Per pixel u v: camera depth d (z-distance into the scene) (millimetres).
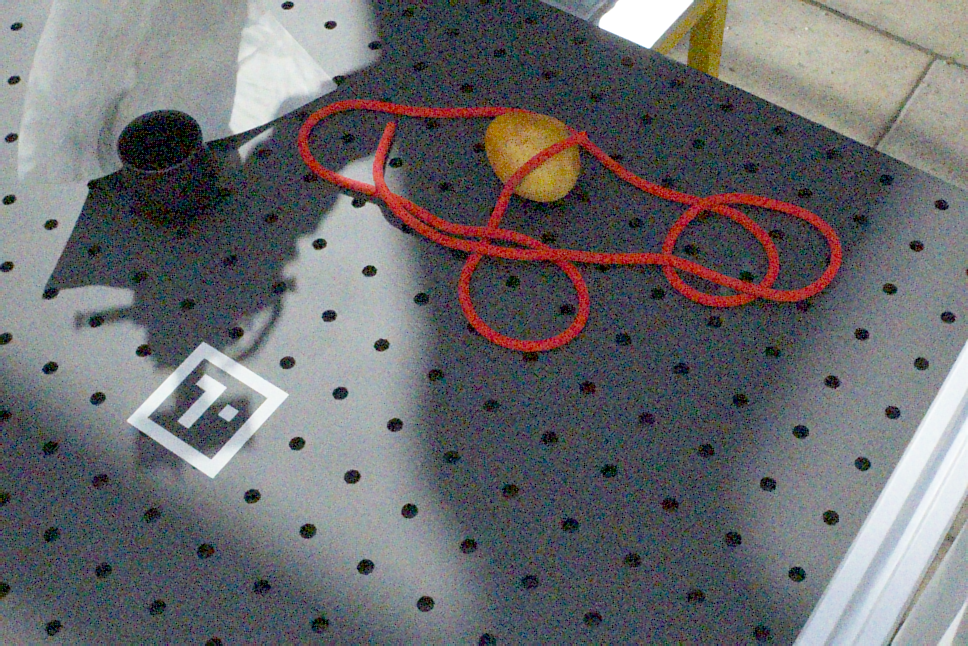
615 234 1137
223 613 948
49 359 1066
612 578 965
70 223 1144
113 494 1000
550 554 975
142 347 1078
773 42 2295
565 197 1160
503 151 1120
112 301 1098
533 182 1112
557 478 1010
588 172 1175
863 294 1104
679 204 1156
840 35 2307
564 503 998
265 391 1051
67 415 1038
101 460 1016
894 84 2243
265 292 1103
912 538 357
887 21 2327
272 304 1097
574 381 1057
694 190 1164
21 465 1013
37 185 1167
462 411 1042
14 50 1261
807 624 343
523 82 1235
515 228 1141
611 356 1070
